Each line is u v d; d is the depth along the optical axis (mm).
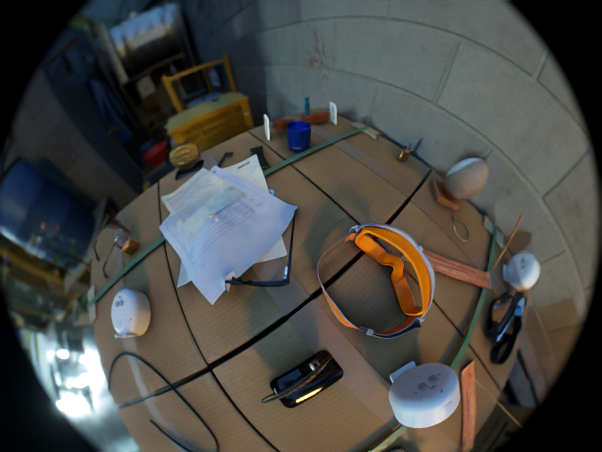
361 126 461
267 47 549
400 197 301
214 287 172
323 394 136
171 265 235
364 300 203
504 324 100
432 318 174
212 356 162
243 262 211
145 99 1691
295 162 364
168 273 227
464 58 120
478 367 100
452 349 138
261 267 234
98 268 216
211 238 219
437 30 117
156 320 180
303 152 374
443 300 185
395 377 134
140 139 1709
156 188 352
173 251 250
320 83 518
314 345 174
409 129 373
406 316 170
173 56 1197
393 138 440
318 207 291
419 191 311
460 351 124
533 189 118
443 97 230
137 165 1401
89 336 441
